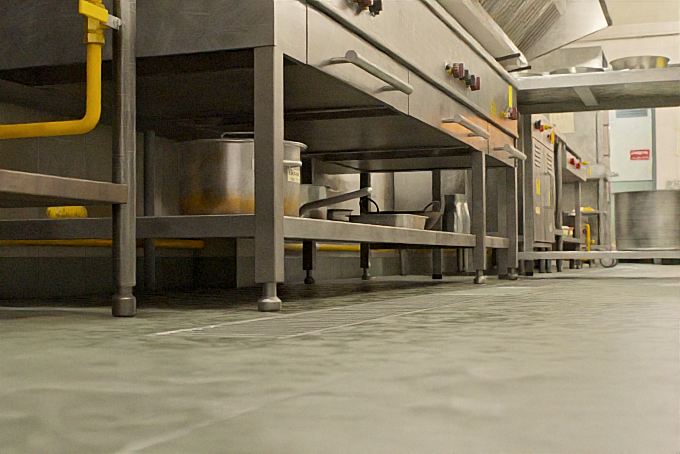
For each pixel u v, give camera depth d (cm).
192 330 129.6
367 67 201.9
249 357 90.7
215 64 194.1
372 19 222.3
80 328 130.5
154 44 177.8
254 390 67.8
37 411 58.7
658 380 71.5
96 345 104.2
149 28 178.3
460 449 46.3
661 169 1128.5
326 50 196.6
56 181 138.5
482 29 705.3
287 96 228.1
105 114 249.0
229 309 178.4
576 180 733.9
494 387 68.5
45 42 185.9
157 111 249.6
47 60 185.6
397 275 528.6
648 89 438.0
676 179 1068.7
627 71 398.8
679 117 1123.2
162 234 176.9
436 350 96.4
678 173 1122.1
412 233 262.3
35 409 59.5
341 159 371.3
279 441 48.7
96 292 264.7
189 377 75.5
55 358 90.5
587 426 52.3
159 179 297.2
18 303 208.0
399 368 80.8
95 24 152.5
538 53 835.0
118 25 152.8
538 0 753.8
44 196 137.1
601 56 876.0
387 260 517.8
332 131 291.3
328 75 198.8
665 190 402.4
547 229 538.8
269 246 169.3
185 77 203.4
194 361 87.3
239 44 172.1
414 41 256.0
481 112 333.9
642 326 127.4
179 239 308.2
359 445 47.5
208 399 63.5
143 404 61.4
